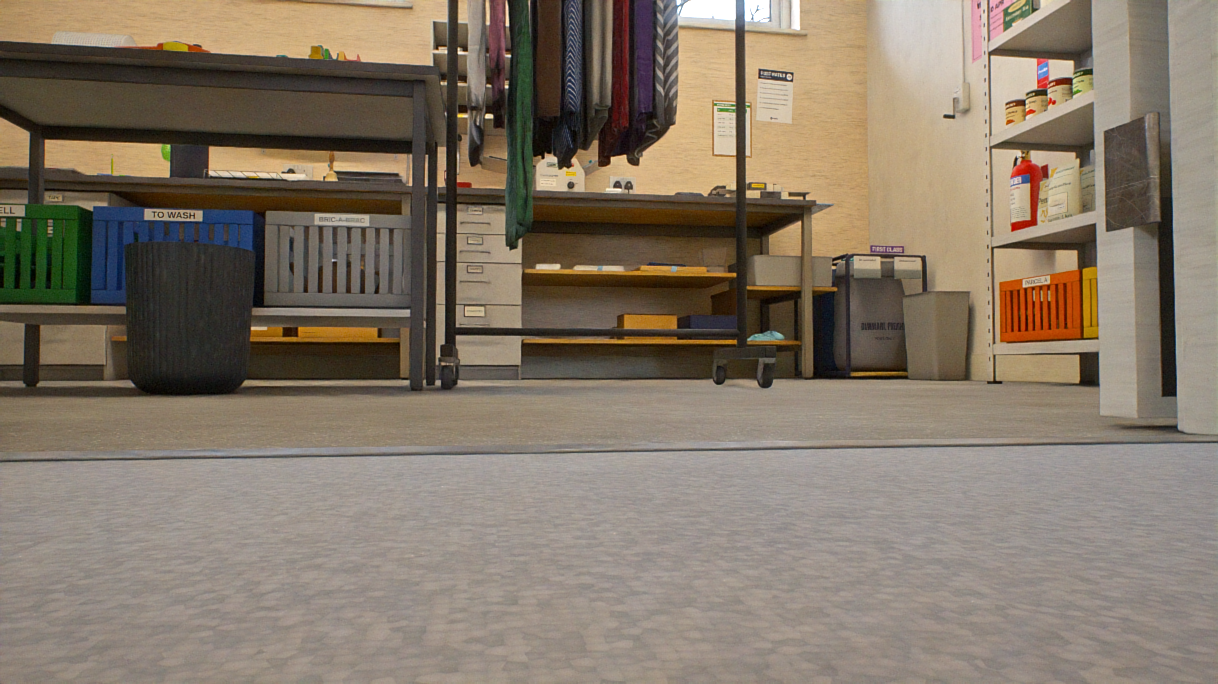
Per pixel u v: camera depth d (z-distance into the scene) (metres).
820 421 0.862
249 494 0.364
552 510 0.324
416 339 1.997
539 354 4.344
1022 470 0.452
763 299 4.454
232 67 1.940
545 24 2.142
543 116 2.169
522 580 0.218
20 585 0.212
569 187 3.975
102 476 0.424
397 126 2.414
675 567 0.232
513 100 2.269
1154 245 0.767
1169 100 0.777
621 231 4.362
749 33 4.594
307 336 3.600
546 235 4.373
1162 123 0.774
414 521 0.301
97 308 1.890
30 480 0.409
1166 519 0.306
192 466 0.467
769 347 2.185
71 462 0.486
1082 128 2.754
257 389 2.090
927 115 4.056
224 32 4.150
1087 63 2.953
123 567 0.231
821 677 0.150
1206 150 0.686
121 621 0.182
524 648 0.165
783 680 0.148
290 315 1.957
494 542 0.265
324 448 0.546
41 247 1.899
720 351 2.595
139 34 4.086
